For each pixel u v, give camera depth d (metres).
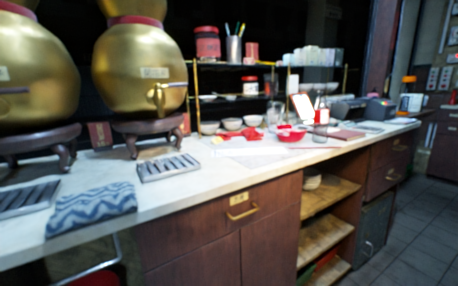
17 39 0.465
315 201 0.901
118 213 0.373
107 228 0.379
